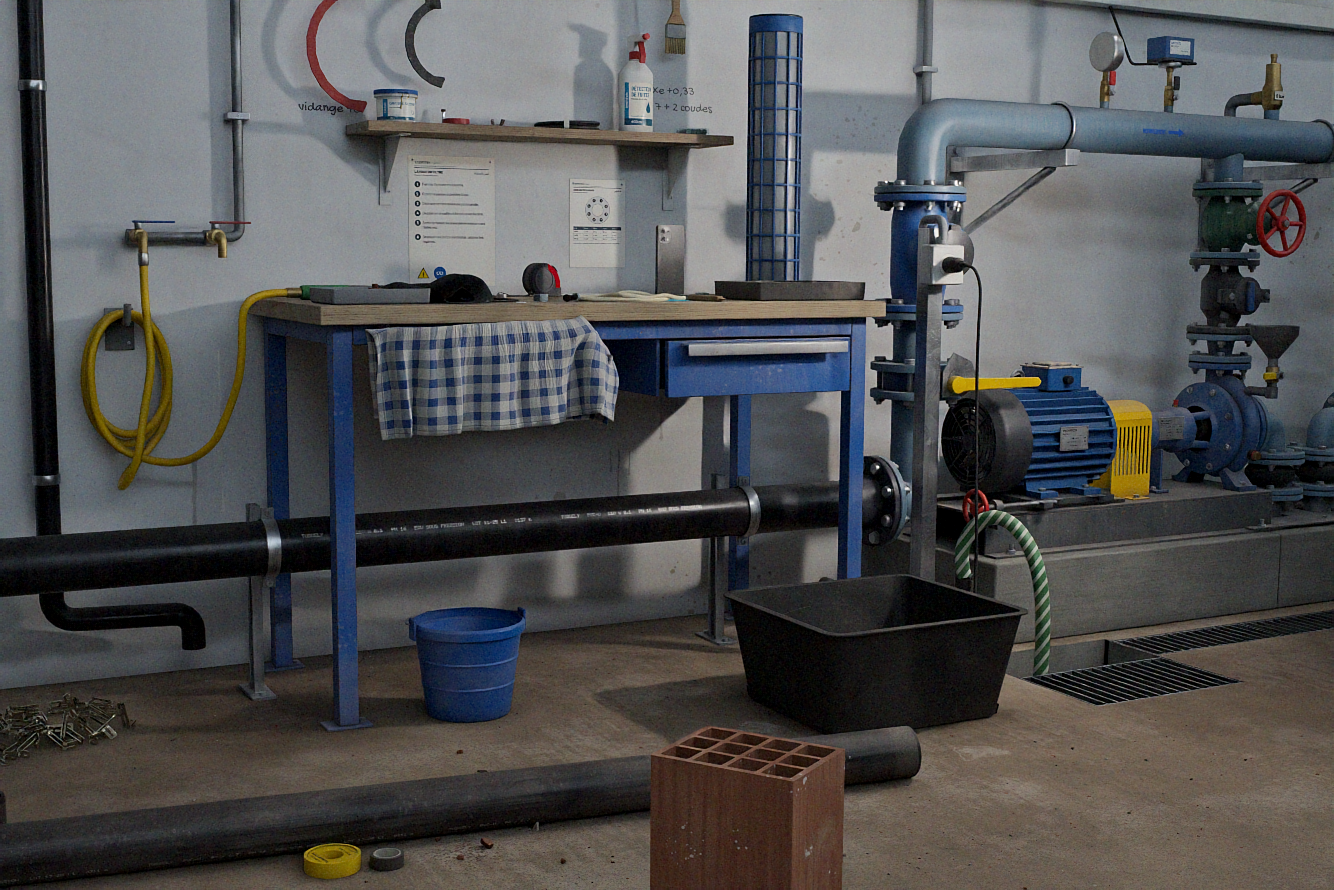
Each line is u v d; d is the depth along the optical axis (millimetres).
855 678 3069
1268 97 4373
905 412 3908
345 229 3643
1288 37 4916
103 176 3392
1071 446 4030
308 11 3550
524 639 3894
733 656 3745
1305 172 4479
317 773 2883
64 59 3330
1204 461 4393
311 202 3601
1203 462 4397
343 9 3585
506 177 3806
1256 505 4326
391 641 3803
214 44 3466
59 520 3358
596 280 3942
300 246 3601
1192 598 4129
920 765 2854
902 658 3110
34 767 2897
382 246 3687
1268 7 4784
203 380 3535
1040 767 2945
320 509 3689
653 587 4110
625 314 3301
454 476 3829
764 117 3766
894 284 3890
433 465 3802
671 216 4016
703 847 2006
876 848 2539
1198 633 4023
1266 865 2471
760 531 3754
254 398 3591
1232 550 4176
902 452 3923
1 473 3364
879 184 3875
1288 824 2650
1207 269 4866
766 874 1964
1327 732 3166
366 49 3619
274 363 3513
